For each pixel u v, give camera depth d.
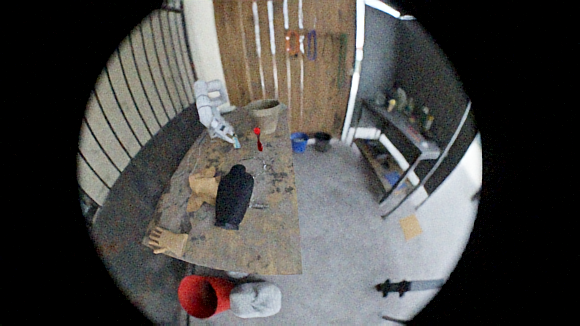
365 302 0.626
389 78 1.351
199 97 0.613
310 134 2.129
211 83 0.693
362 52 1.141
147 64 0.479
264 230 0.489
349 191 1.490
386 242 0.985
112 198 0.345
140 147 0.628
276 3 0.775
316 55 1.262
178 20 0.580
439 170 0.831
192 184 0.624
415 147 0.761
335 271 0.900
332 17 0.864
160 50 0.577
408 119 1.109
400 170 1.390
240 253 0.424
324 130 2.068
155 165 0.724
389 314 0.449
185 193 0.627
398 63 1.102
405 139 0.888
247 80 1.505
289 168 0.718
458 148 0.552
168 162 0.864
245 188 0.498
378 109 1.241
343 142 2.190
